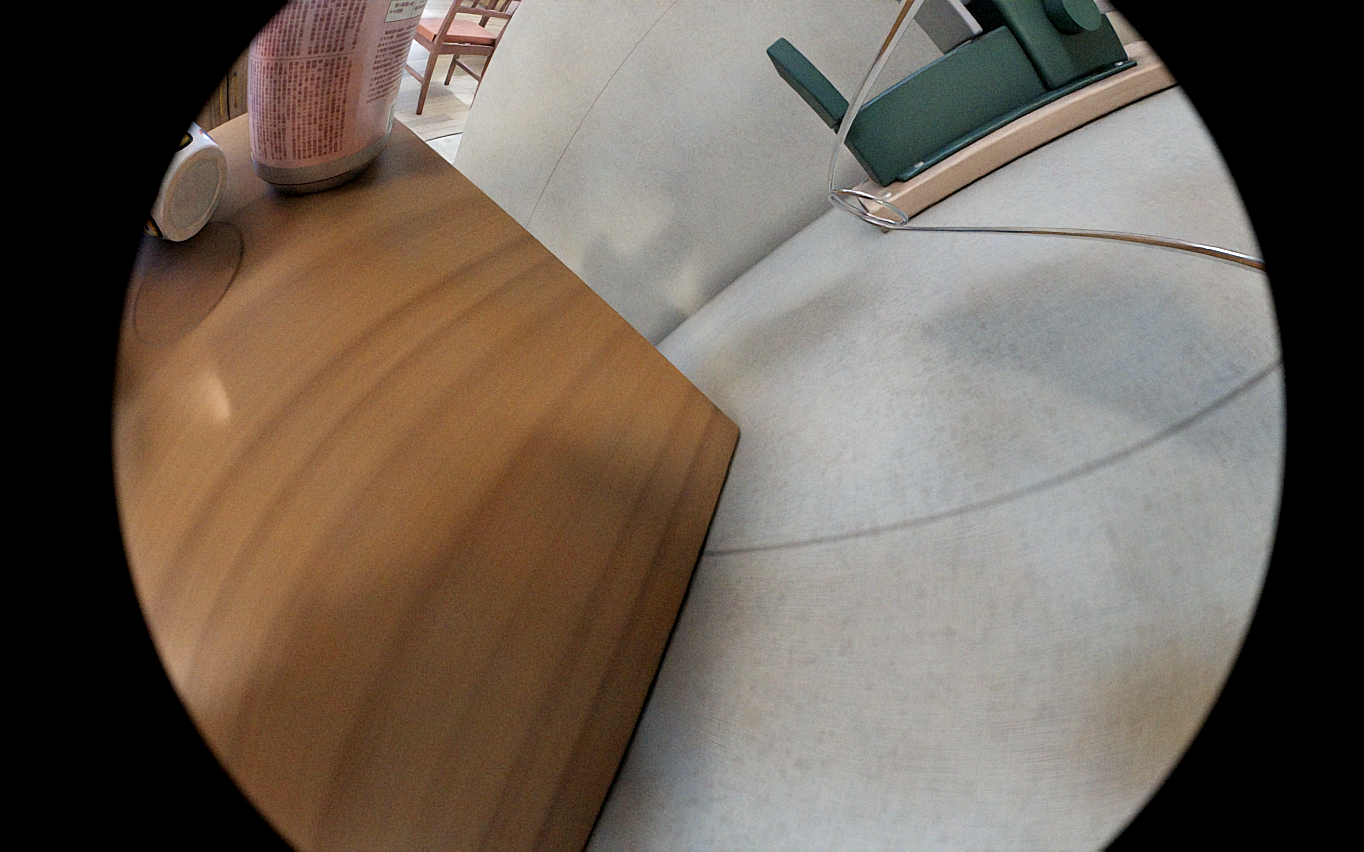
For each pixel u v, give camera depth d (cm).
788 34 23.3
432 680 5.2
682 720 7.6
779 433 14.8
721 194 44.8
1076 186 6.6
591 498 10.6
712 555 12.5
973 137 13.2
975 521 5.9
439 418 7.9
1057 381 5.6
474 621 6.7
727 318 38.4
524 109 38.0
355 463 5.8
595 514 10.5
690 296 60.7
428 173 9.0
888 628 5.9
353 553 5.1
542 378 10.8
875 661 5.6
